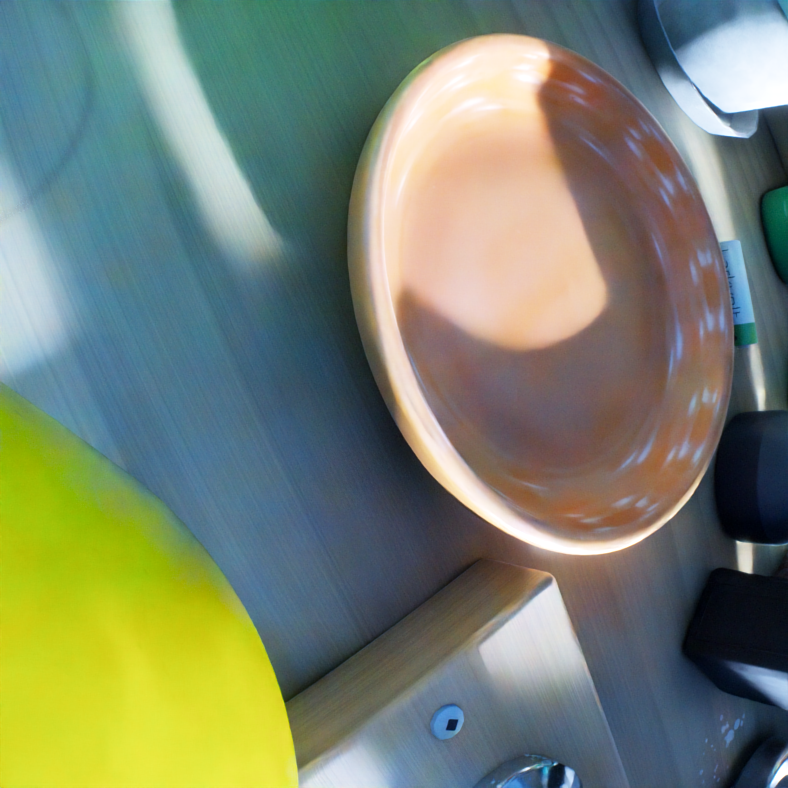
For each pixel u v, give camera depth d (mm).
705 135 261
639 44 238
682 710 222
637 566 205
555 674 140
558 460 173
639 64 235
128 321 121
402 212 149
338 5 152
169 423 124
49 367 111
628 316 193
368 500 149
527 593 137
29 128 109
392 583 151
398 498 153
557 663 140
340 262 149
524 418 166
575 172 187
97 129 117
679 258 206
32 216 110
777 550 274
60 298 113
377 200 122
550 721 138
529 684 135
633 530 161
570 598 185
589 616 190
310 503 141
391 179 142
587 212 186
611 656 196
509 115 172
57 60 112
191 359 128
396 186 146
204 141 131
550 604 140
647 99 234
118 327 119
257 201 138
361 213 121
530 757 132
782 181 315
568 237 179
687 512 224
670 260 207
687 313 207
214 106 132
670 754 218
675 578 219
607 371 185
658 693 212
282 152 142
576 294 178
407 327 147
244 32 137
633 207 202
